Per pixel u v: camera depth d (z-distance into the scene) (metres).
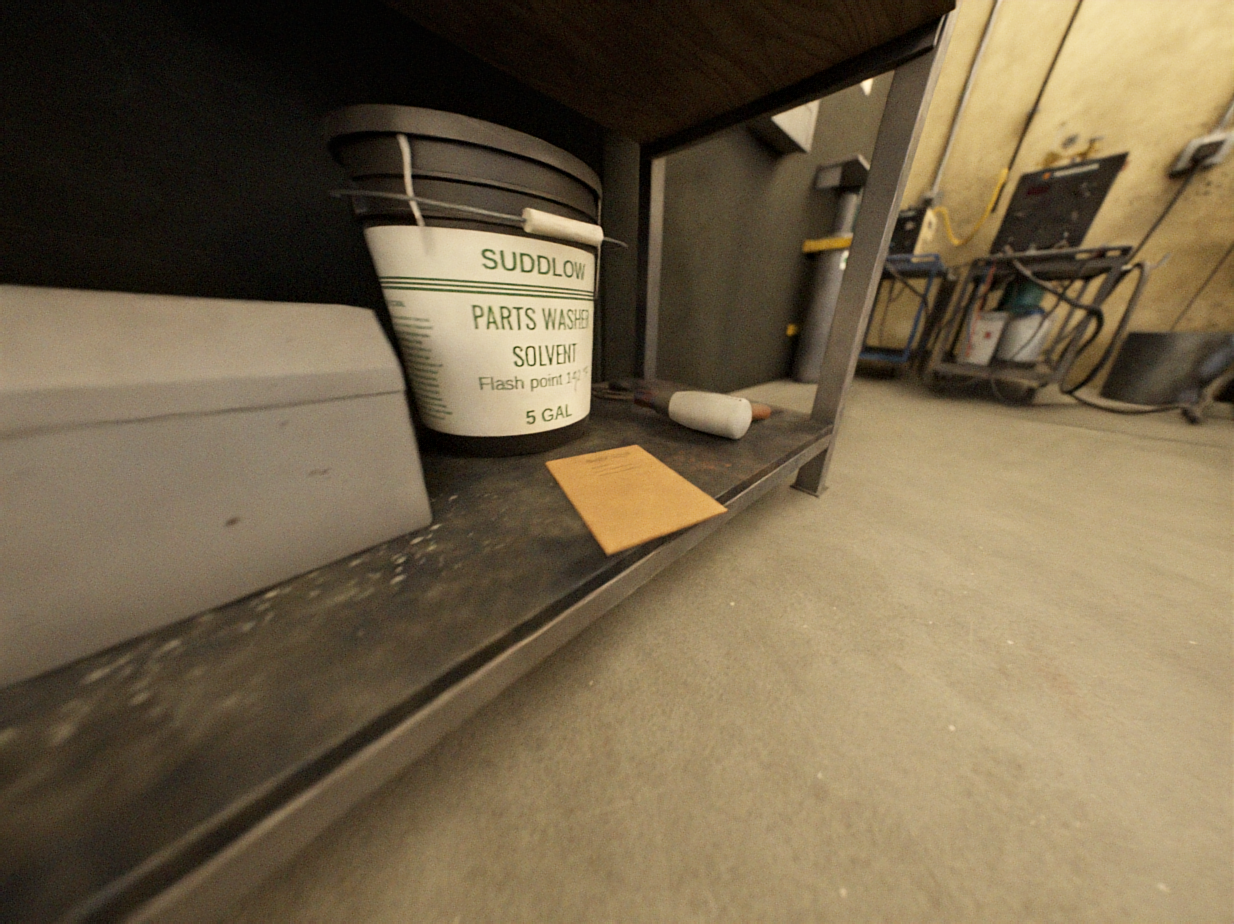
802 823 0.276
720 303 1.400
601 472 0.447
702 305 1.319
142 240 0.470
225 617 0.239
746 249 1.425
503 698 0.348
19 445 0.182
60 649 0.208
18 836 0.154
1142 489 0.864
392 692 0.195
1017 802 0.299
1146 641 0.456
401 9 0.506
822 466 0.732
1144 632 0.469
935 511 0.717
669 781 0.294
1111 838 0.288
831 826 0.276
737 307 1.499
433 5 0.494
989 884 0.259
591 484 0.416
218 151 0.490
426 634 0.228
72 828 0.154
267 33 0.495
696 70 0.580
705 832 0.269
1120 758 0.336
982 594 0.509
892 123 0.542
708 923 0.234
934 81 0.524
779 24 0.490
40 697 0.198
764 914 0.238
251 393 0.227
